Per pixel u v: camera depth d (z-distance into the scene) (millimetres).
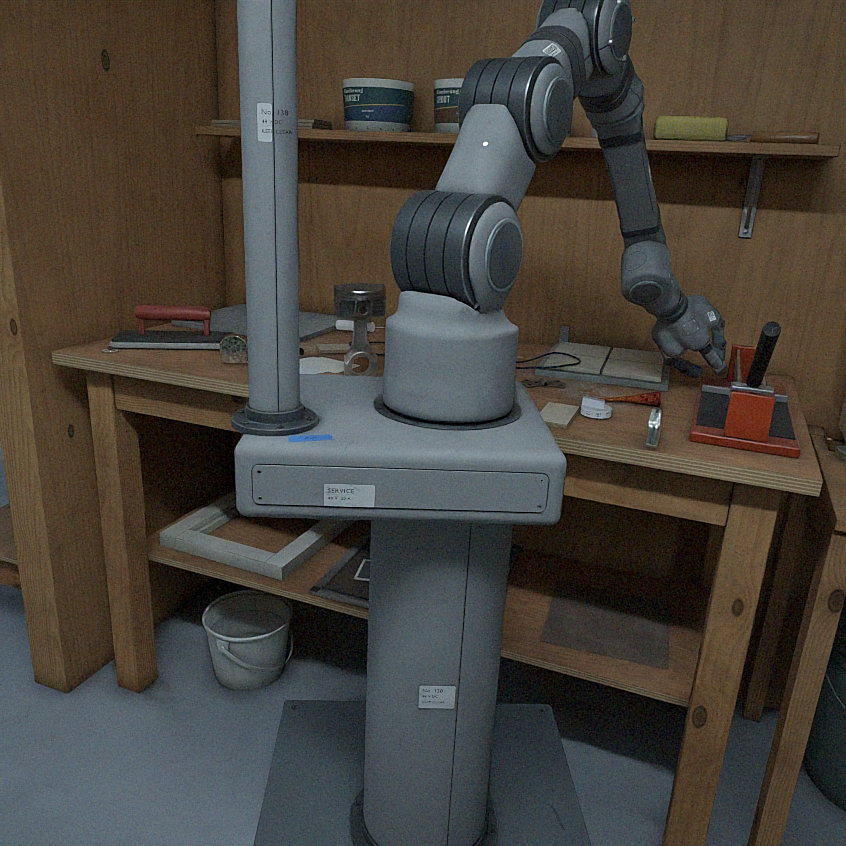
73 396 1582
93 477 1673
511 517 754
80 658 1728
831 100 1392
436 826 947
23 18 1337
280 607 1847
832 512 1116
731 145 1320
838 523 1078
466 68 1617
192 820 1398
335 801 1077
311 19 1713
